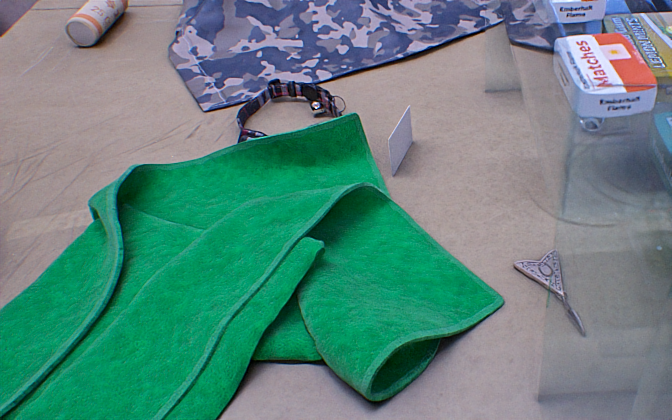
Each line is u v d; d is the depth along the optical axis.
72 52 0.555
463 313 0.331
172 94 0.502
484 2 0.623
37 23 0.598
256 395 0.299
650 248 0.370
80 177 0.424
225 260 0.339
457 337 0.323
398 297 0.334
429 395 0.298
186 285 0.329
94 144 0.452
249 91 0.499
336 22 0.569
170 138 0.457
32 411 0.285
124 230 0.369
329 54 0.546
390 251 0.364
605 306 0.338
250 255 0.339
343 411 0.293
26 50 0.558
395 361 0.308
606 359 0.313
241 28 0.564
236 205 0.397
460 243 0.374
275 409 0.294
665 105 0.485
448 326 0.319
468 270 0.355
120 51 0.556
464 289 0.344
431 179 0.420
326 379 0.305
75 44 0.566
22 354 0.312
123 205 0.385
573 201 0.402
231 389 0.296
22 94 0.503
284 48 0.549
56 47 0.562
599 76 0.269
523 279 0.353
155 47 0.561
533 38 0.518
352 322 0.306
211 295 0.324
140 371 0.301
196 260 0.338
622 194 0.407
